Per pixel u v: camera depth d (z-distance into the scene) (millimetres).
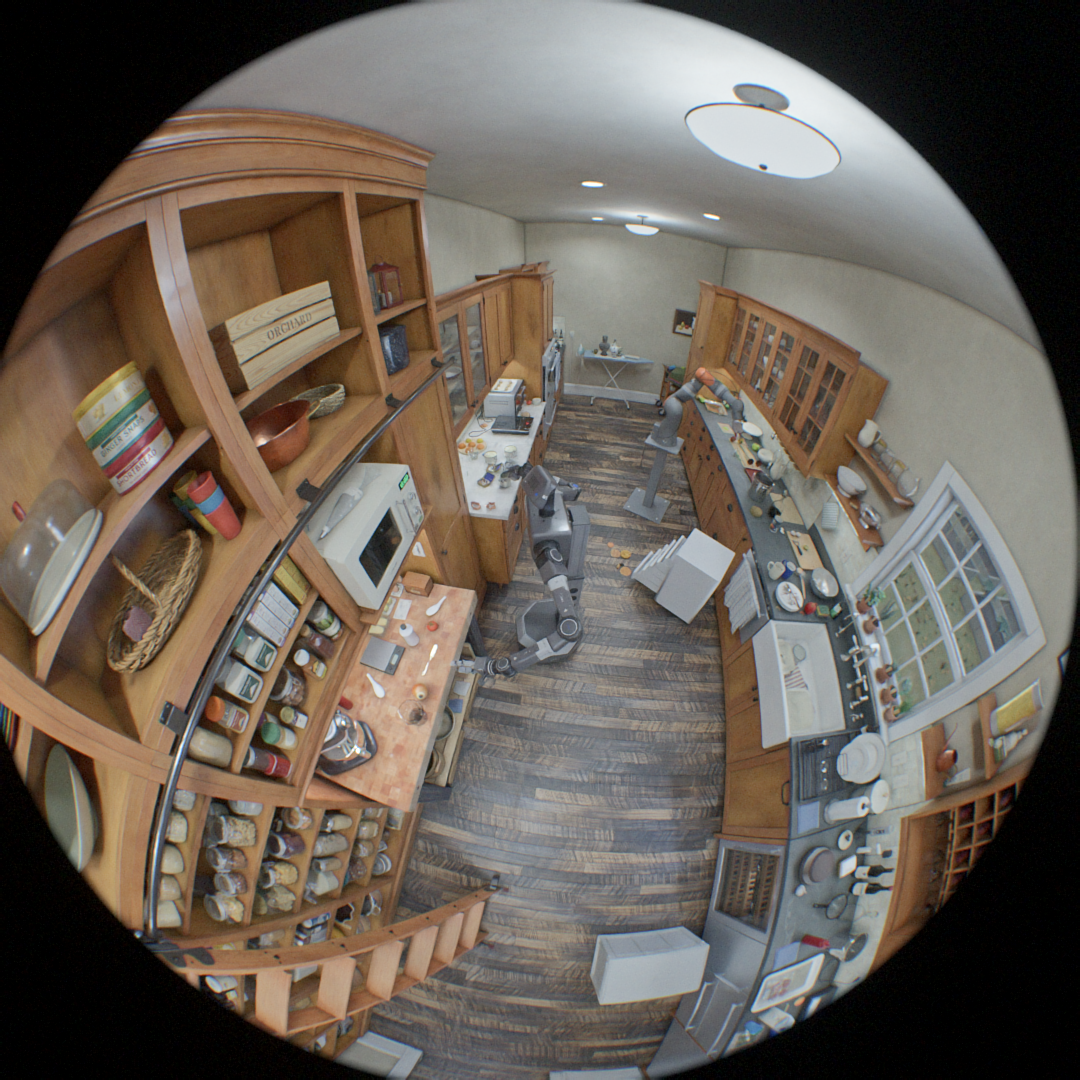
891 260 527
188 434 462
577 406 5250
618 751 1999
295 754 773
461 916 902
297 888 579
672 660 2432
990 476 407
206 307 509
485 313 2036
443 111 356
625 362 4952
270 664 719
